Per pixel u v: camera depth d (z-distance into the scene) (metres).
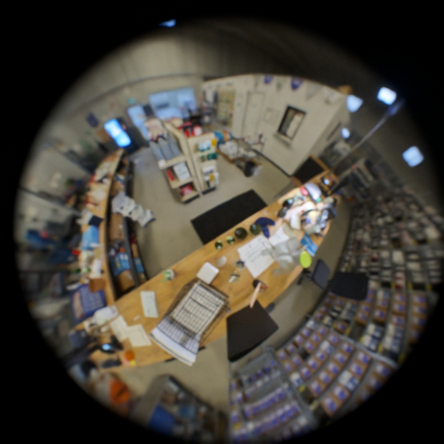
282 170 2.512
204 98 2.268
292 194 0.923
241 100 1.570
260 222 0.735
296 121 1.188
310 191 0.869
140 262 1.233
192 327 0.355
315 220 0.830
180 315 0.373
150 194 1.827
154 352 0.289
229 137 2.202
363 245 1.195
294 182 1.462
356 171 1.909
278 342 1.017
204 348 0.913
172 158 0.889
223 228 1.698
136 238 1.356
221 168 2.285
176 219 1.677
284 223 0.768
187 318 0.339
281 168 2.494
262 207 1.940
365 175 1.630
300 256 0.555
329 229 2.009
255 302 0.518
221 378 0.640
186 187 1.541
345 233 2.075
